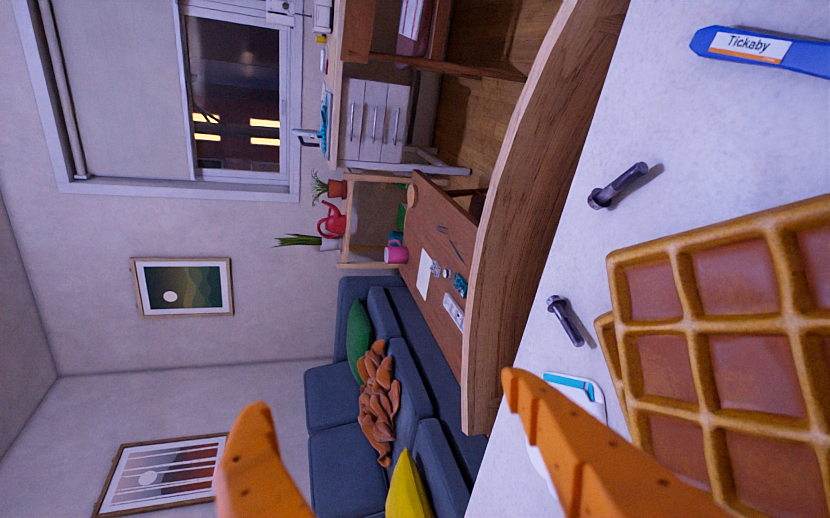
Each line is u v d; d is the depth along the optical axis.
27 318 2.409
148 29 2.104
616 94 0.253
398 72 2.434
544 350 0.323
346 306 2.671
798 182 0.164
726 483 0.162
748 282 0.158
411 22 1.628
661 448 0.194
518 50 1.696
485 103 1.972
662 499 0.063
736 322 0.158
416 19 1.568
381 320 2.304
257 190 2.557
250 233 2.647
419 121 2.536
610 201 0.256
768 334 0.150
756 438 0.155
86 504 2.045
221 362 3.040
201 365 3.006
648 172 0.231
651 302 0.200
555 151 0.375
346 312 2.692
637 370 0.205
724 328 0.162
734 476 0.162
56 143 2.140
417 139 2.585
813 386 0.134
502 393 0.459
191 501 2.104
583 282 0.281
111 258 2.489
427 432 1.610
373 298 2.508
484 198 1.692
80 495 2.080
